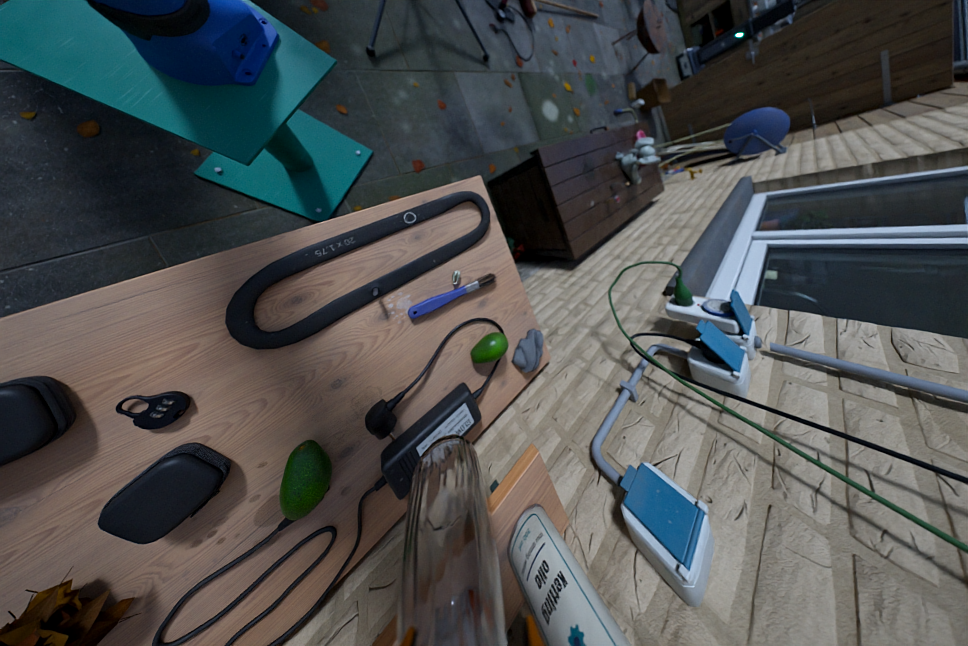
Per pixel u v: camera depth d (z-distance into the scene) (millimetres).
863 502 250
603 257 1147
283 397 316
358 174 1104
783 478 288
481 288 503
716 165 2233
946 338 357
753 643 203
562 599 209
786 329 470
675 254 923
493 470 421
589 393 496
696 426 374
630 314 685
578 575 224
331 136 1045
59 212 661
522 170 1160
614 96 2568
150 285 262
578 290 935
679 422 387
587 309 787
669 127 3268
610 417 412
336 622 309
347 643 287
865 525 236
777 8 2900
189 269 279
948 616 183
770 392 380
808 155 1479
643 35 2406
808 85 2229
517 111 1719
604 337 639
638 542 270
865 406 321
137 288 256
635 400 442
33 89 651
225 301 293
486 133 1545
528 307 573
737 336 443
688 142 3201
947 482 240
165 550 251
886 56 1865
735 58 2477
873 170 1049
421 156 1283
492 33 1645
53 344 225
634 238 1240
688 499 272
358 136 1117
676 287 527
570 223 1080
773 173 1399
